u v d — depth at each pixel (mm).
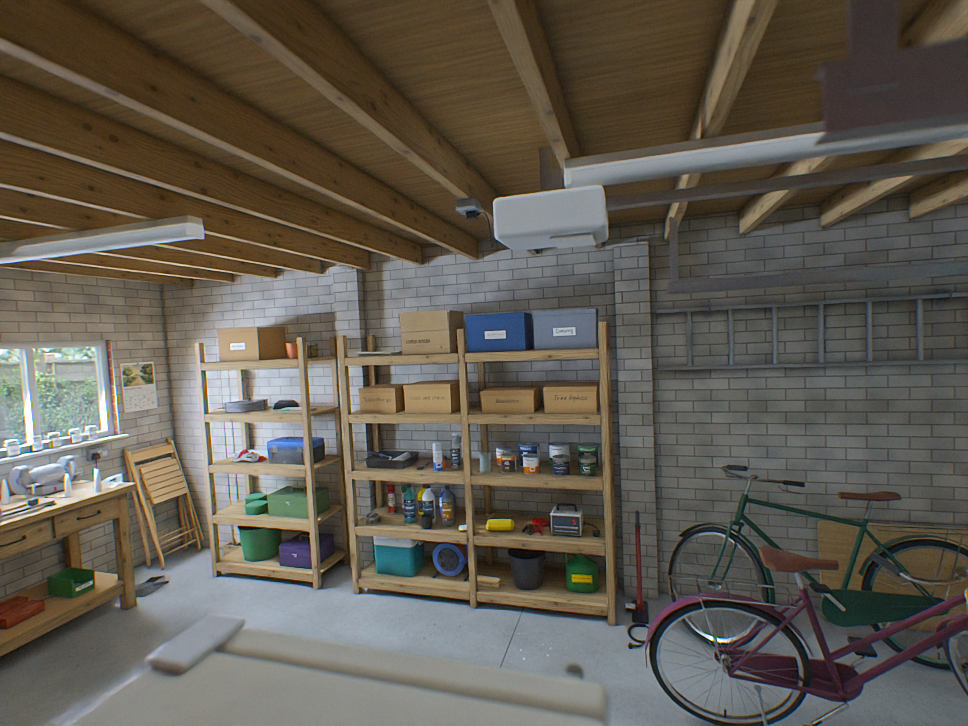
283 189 2266
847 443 3037
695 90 1509
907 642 2771
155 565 4220
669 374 3308
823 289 3020
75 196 1828
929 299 2870
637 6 1105
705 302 3215
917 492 2949
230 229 2534
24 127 1297
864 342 2977
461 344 3221
